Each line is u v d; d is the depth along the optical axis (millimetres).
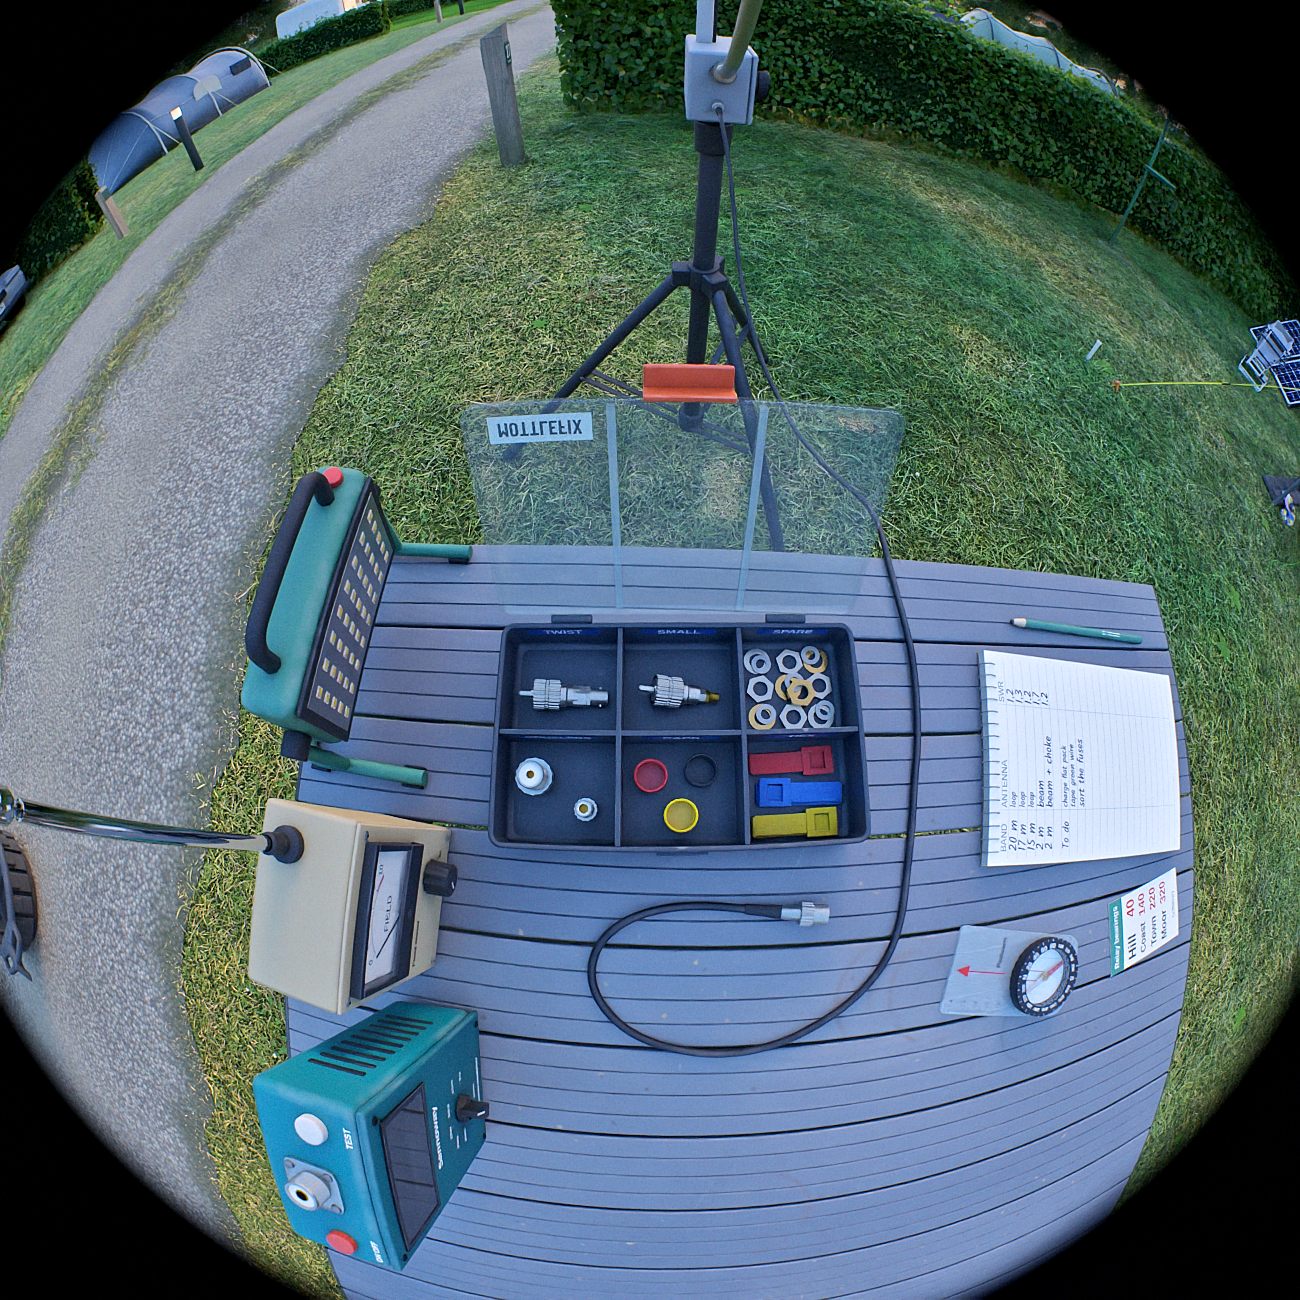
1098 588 364
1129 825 289
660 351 1411
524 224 1710
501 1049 262
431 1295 171
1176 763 302
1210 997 728
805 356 1413
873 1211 209
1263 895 802
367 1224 107
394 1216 116
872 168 1999
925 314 1492
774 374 1383
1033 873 291
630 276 1554
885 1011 267
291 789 1005
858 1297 169
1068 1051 240
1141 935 264
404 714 335
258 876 189
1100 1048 236
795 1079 254
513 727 327
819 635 333
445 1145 181
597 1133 246
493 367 1404
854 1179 222
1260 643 1094
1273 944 720
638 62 1799
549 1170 231
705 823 308
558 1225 213
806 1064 257
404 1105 156
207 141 3691
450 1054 216
